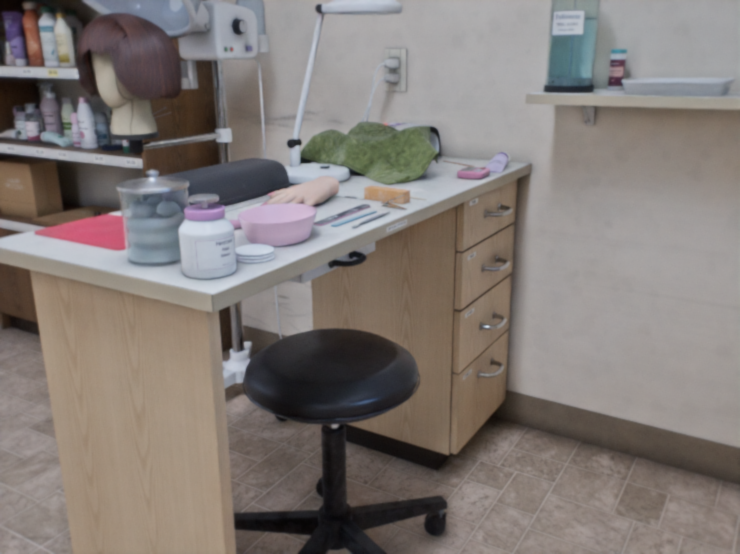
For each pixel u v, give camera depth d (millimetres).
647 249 1770
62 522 1677
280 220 1187
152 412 1074
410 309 1749
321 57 2112
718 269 1699
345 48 2063
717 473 1825
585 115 1723
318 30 1538
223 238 931
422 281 1709
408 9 1931
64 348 1149
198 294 895
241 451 1958
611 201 1785
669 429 1862
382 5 1407
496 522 1662
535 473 1851
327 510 1461
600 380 1924
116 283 973
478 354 1826
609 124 1739
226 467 1041
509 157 1809
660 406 1858
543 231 1897
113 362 1091
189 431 1040
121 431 1128
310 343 1417
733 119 1601
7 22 2460
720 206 1661
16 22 2446
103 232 1165
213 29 1839
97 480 1200
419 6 1912
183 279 939
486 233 1745
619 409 1918
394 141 1665
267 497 1758
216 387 995
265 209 1178
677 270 1747
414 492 1774
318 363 1327
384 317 1796
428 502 1578
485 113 1894
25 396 2282
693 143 1655
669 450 1873
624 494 1765
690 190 1684
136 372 1068
